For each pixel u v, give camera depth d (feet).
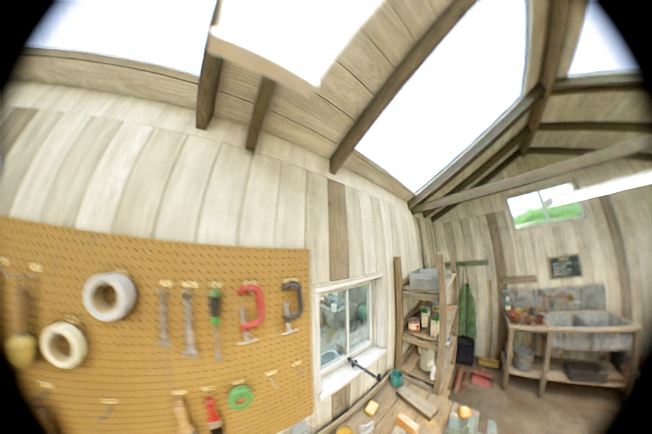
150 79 0.734
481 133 2.789
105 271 0.523
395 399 1.700
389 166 3.376
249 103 1.497
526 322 2.178
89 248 0.451
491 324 3.664
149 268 0.791
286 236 1.807
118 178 0.710
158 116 0.980
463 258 5.624
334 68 1.377
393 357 2.688
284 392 1.159
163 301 0.766
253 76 1.239
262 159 1.808
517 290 3.252
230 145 1.552
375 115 1.807
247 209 1.567
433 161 3.540
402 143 2.823
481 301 4.478
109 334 0.409
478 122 2.467
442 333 2.012
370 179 3.456
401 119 2.307
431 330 2.382
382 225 3.377
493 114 2.234
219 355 0.885
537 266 2.794
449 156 3.473
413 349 3.187
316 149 2.417
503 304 3.592
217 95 1.264
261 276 1.433
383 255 3.132
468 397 2.203
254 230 1.571
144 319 0.652
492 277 4.317
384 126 2.397
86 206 0.480
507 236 4.026
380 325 2.712
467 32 0.869
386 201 3.816
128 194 0.778
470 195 3.312
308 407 1.232
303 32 0.303
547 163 2.514
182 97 1.087
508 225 4.027
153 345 0.628
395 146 2.865
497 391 1.833
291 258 1.700
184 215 1.129
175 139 1.122
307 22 0.270
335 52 0.381
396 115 2.223
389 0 0.678
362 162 2.927
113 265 0.581
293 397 1.189
